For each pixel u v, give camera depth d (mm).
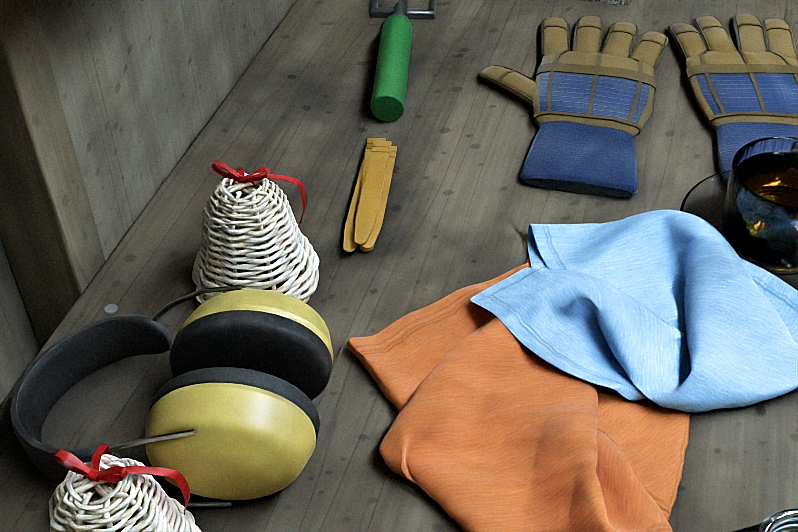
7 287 752
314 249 776
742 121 866
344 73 954
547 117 874
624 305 688
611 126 864
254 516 605
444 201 815
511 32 1004
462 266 760
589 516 571
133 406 667
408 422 620
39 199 693
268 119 901
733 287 689
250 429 560
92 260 755
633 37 971
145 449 642
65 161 697
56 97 673
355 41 995
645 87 903
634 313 690
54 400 664
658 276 739
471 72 952
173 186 834
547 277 706
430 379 646
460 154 860
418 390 640
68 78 781
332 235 787
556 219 798
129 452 640
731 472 623
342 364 691
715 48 952
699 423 650
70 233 719
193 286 748
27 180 684
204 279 717
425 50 982
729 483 617
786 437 642
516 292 700
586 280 695
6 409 667
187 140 997
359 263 764
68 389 675
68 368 667
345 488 618
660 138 873
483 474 617
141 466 523
